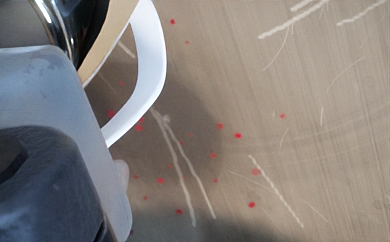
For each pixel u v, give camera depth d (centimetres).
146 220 31.9
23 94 6.1
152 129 28.4
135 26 21.7
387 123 25.8
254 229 30.8
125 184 30.7
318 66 24.8
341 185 28.1
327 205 29.0
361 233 29.6
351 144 26.7
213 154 28.4
